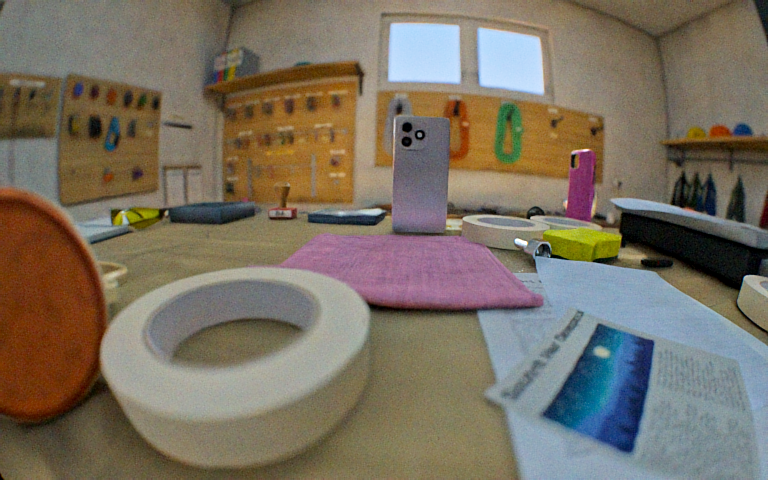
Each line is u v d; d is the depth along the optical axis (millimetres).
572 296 174
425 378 104
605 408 70
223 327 126
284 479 52
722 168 1259
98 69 787
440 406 88
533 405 81
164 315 93
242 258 248
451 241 323
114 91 955
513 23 1929
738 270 141
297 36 2036
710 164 1406
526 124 2091
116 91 988
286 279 142
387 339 133
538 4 1813
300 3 1948
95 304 58
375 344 128
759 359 51
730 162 1147
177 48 1451
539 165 2158
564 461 55
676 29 1335
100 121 909
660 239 289
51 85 464
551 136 2093
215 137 2284
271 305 141
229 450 50
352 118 2176
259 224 431
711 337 89
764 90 566
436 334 138
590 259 231
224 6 1805
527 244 257
